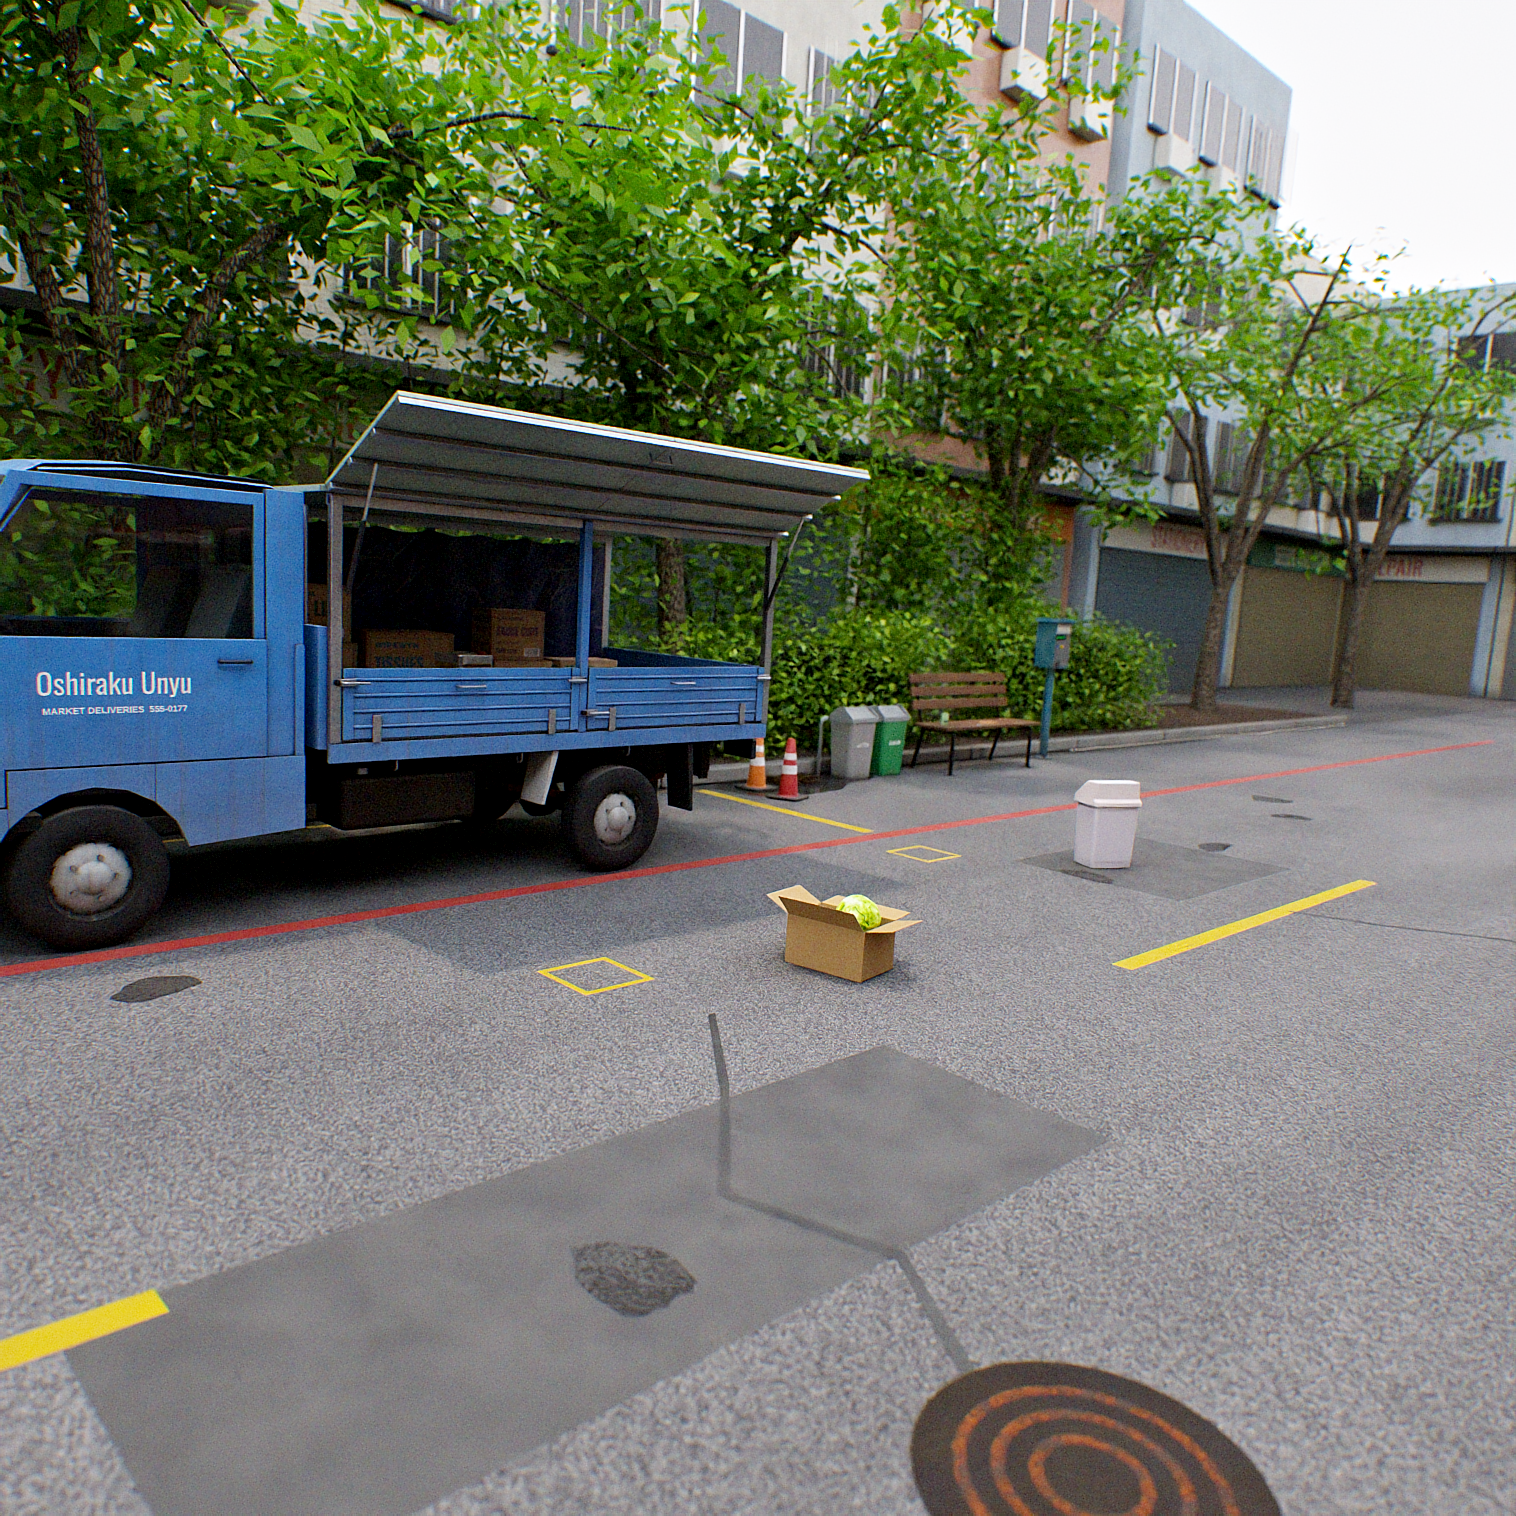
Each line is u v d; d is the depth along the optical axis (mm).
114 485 4491
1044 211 11605
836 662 10738
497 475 5283
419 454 4940
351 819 5406
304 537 5183
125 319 7242
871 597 12961
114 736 4596
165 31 8281
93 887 4642
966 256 12005
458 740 5614
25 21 6296
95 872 4639
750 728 6932
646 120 9636
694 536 6442
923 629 11754
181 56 6850
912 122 10070
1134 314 14873
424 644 6574
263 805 5037
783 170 10069
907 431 11674
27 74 6869
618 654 7967
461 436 4891
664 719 6468
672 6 8962
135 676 4616
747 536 6709
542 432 5033
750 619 11189
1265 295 13991
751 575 11655
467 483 5287
